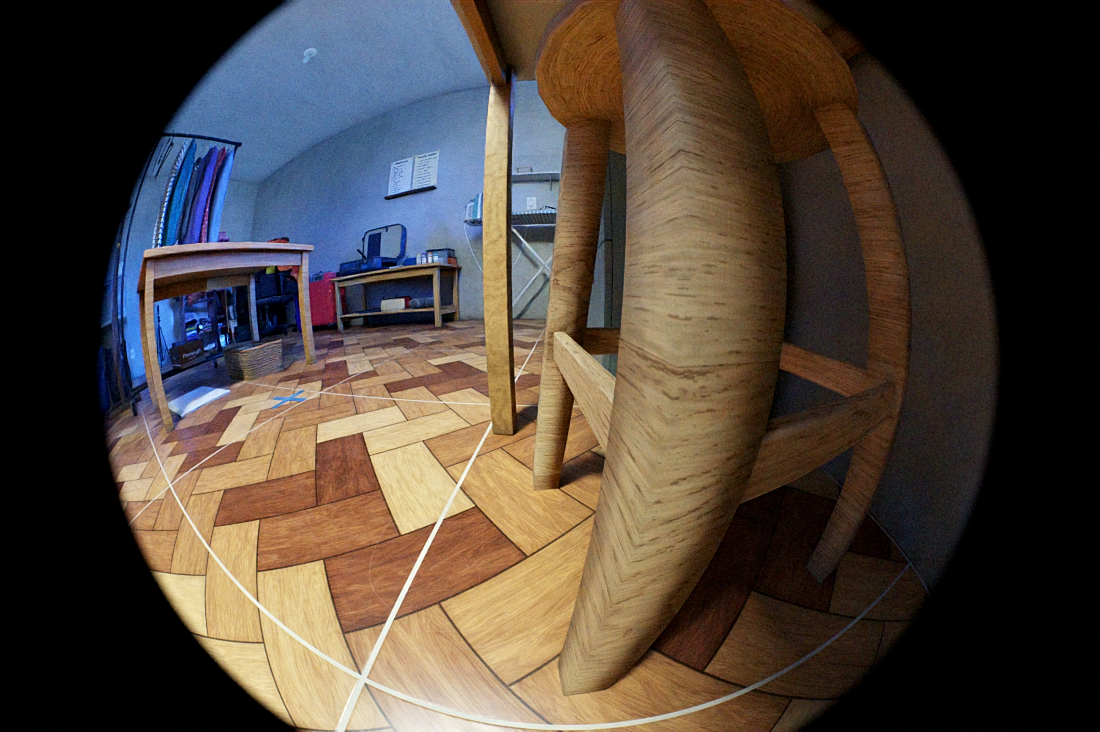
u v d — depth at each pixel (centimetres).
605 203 47.6
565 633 15.5
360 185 221.6
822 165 23.2
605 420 11.7
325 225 233.9
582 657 8.3
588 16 7.0
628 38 6.0
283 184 216.7
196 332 144.1
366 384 75.8
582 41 9.6
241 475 25.3
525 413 59.3
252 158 144.6
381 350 125.7
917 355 12.5
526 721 6.9
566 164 22.0
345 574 17.7
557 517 30.2
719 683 7.5
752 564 18.8
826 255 29.6
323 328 249.0
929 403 9.8
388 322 259.0
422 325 222.9
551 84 15.0
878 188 6.6
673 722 5.1
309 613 11.2
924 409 10.6
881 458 9.8
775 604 12.9
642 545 6.5
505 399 48.2
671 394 5.9
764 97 10.3
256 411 49.1
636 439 7.4
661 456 6.1
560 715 7.5
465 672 11.0
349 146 207.2
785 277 5.8
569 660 10.0
